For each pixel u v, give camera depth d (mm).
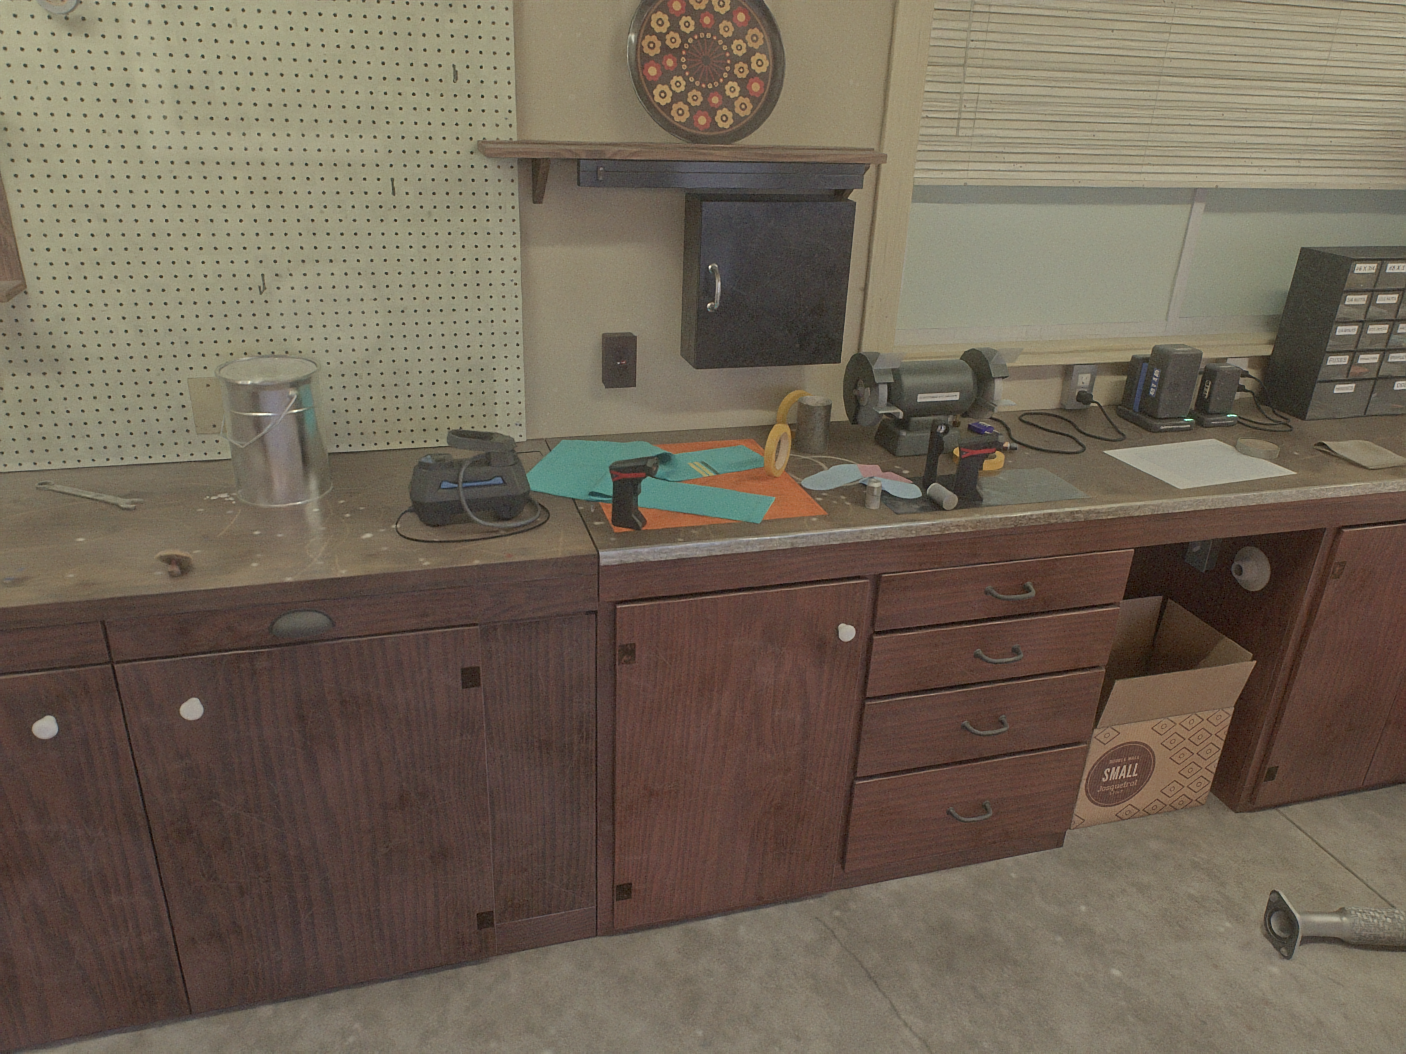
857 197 2306
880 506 2041
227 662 1692
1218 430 2572
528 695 1903
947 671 2147
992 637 2144
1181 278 2722
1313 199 2788
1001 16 2256
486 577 1758
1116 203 2585
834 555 1947
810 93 2183
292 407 1863
